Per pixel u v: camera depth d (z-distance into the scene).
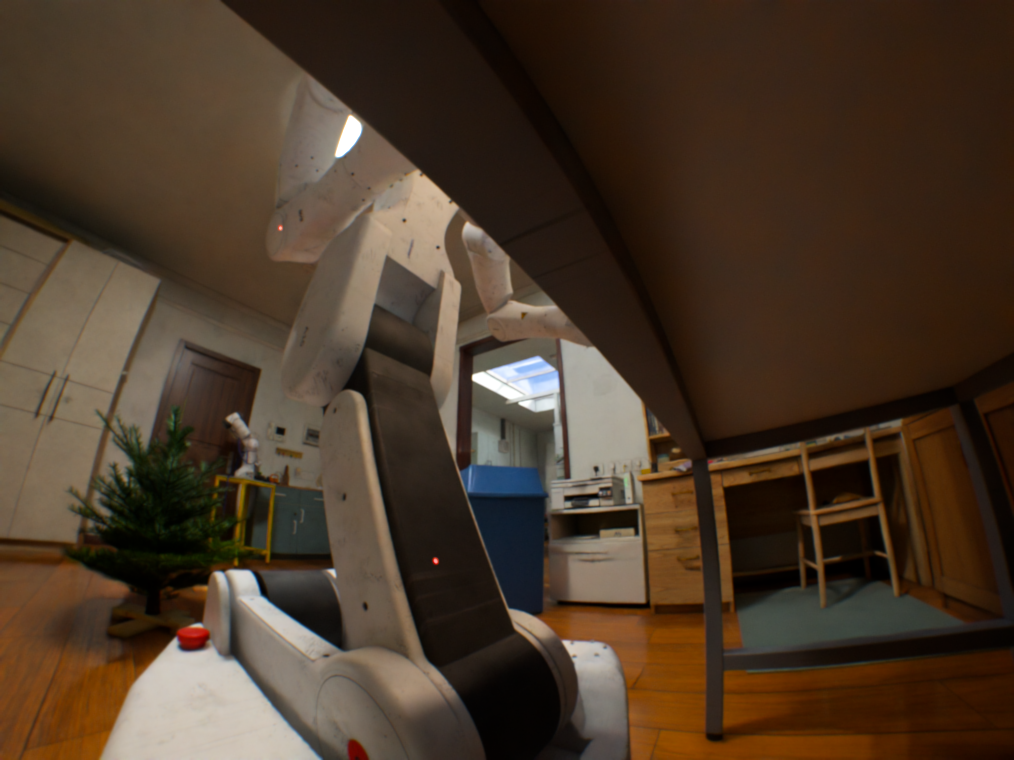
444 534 0.290
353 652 0.190
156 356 2.335
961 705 0.302
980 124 0.067
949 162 0.087
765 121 0.097
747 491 1.844
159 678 0.178
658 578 1.503
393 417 0.333
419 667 0.187
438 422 0.396
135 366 2.146
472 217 0.111
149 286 1.956
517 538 1.761
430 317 0.489
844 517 1.101
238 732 0.150
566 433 2.689
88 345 1.515
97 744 0.275
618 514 2.273
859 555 1.103
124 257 1.826
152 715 0.134
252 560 2.519
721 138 0.109
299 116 0.377
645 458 2.315
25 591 0.643
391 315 0.421
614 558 1.772
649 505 1.651
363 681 0.164
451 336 0.494
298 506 3.133
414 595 0.223
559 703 0.231
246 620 0.282
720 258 0.179
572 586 1.838
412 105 0.071
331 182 0.373
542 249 0.127
